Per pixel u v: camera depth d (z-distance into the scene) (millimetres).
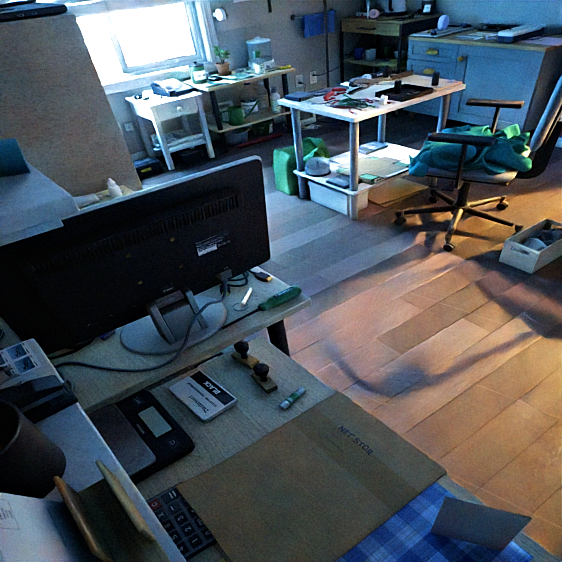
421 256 2265
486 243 2315
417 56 3442
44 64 1287
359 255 2312
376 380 1660
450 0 3489
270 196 2921
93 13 2849
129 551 382
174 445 710
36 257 667
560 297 1946
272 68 3518
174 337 909
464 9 3451
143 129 3389
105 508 413
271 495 652
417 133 3626
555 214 2490
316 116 4157
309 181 2728
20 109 1316
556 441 1415
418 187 2837
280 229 2578
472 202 2431
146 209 738
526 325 1828
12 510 345
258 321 964
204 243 822
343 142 3587
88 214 685
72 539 367
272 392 809
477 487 1318
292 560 582
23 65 1261
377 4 3778
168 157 3322
